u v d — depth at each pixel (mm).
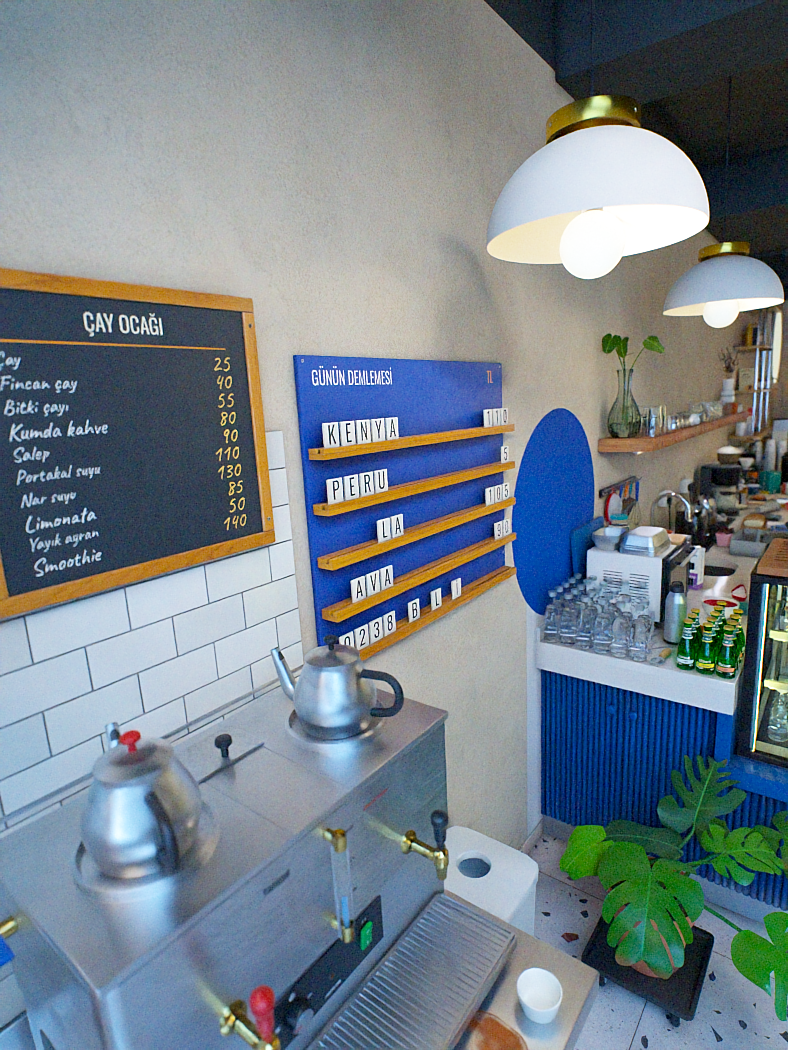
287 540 1214
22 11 765
